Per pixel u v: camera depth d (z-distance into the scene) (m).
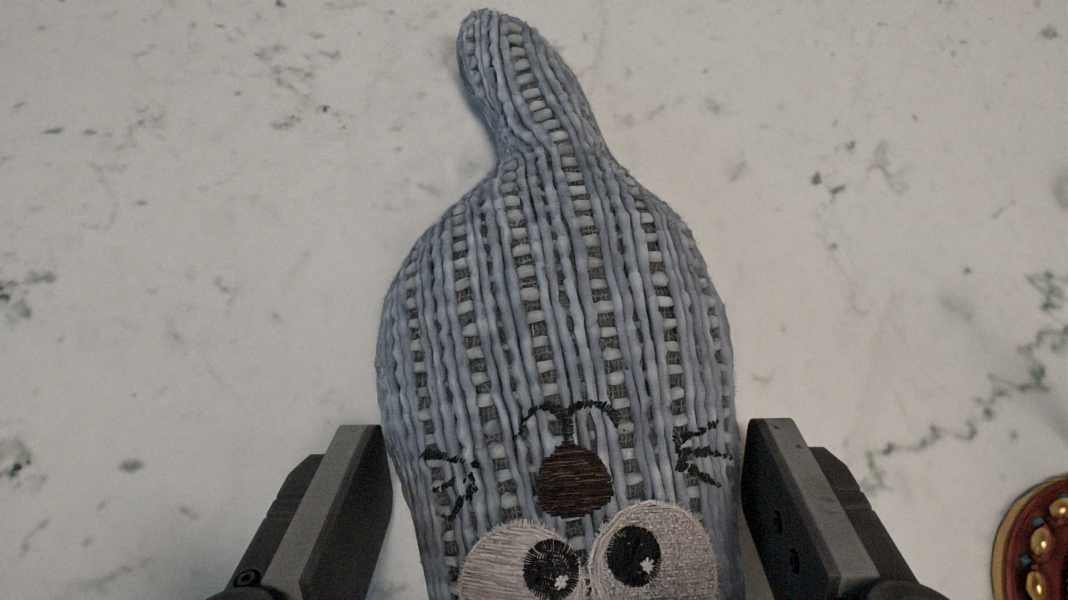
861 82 0.168
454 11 0.170
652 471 0.106
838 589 0.085
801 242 0.153
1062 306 0.150
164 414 0.134
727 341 0.120
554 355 0.106
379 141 0.157
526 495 0.104
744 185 0.157
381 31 0.167
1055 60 0.173
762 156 0.160
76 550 0.125
